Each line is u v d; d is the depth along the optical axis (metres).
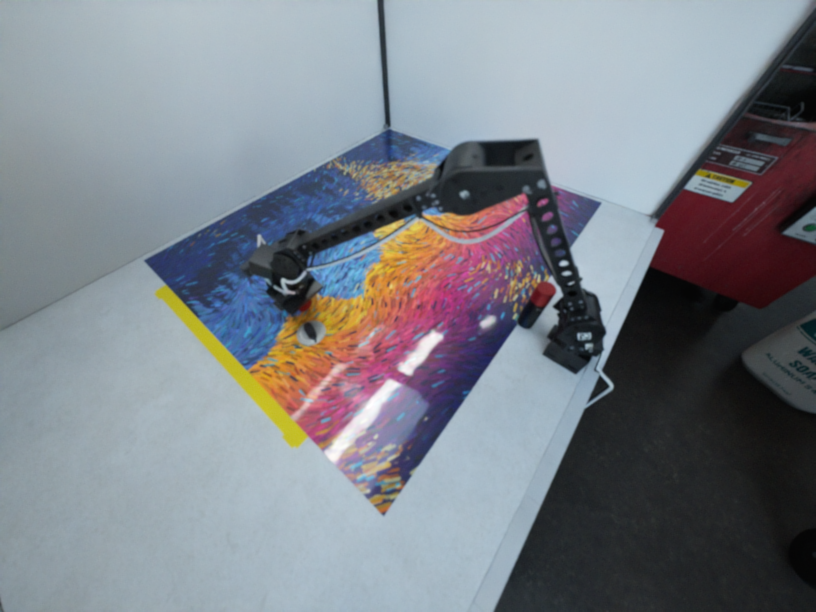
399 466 0.579
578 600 0.970
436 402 0.654
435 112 1.312
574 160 1.078
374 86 1.344
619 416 1.319
